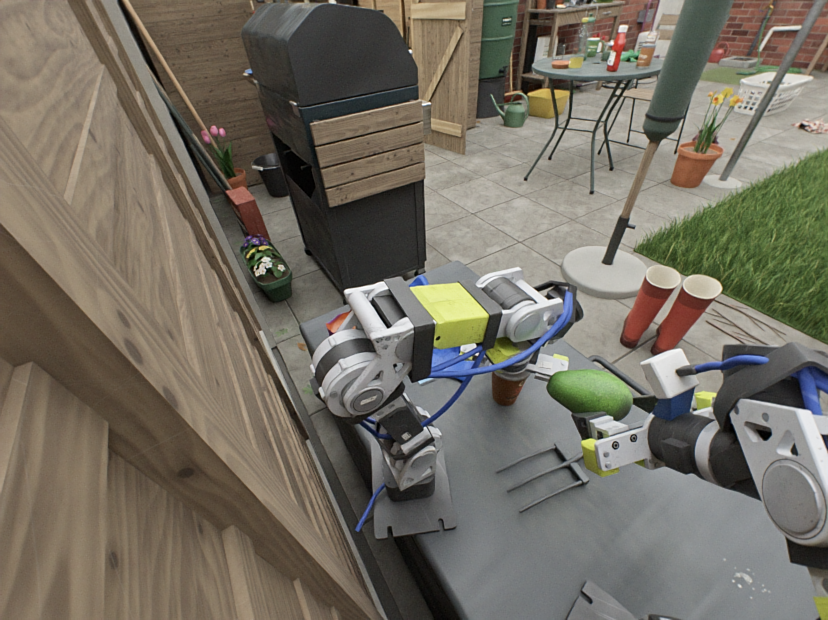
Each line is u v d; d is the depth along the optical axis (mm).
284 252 2242
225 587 132
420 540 553
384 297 366
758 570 500
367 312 334
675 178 2569
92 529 73
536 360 513
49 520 64
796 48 2040
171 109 1844
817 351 254
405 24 4150
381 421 410
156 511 110
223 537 150
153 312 199
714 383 1376
